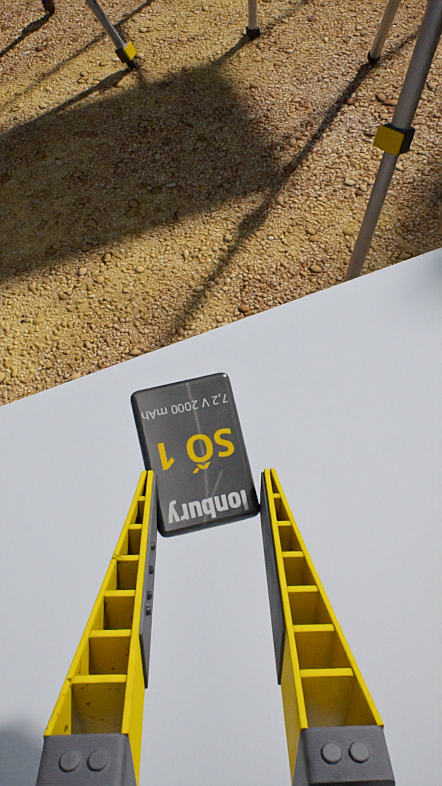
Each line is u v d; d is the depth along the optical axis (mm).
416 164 1495
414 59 986
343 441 333
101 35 1975
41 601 311
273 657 284
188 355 375
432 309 368
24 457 354
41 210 1592
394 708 267
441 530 302
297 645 175
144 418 233
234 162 1585
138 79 1825
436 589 289
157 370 372
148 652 189
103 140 1702
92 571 315
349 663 163
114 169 1634
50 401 371
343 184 1494
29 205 1608
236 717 273
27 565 322
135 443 349
